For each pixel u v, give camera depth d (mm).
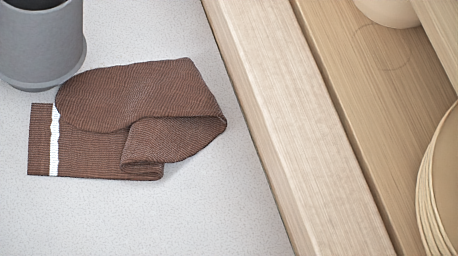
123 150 990
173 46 1085
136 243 953
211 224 974
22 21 948
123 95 1034
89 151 997
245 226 977
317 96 946
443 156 863
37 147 993
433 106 955
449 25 753
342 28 994
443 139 872
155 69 1054
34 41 965
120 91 1038
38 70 993
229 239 967
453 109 890
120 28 1090
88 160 992
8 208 957
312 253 865
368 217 881
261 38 975
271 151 922
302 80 954
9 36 965
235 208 986
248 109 963
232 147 1024
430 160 855
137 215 970
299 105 938
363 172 921
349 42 986
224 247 962
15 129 1006
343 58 974
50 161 986
